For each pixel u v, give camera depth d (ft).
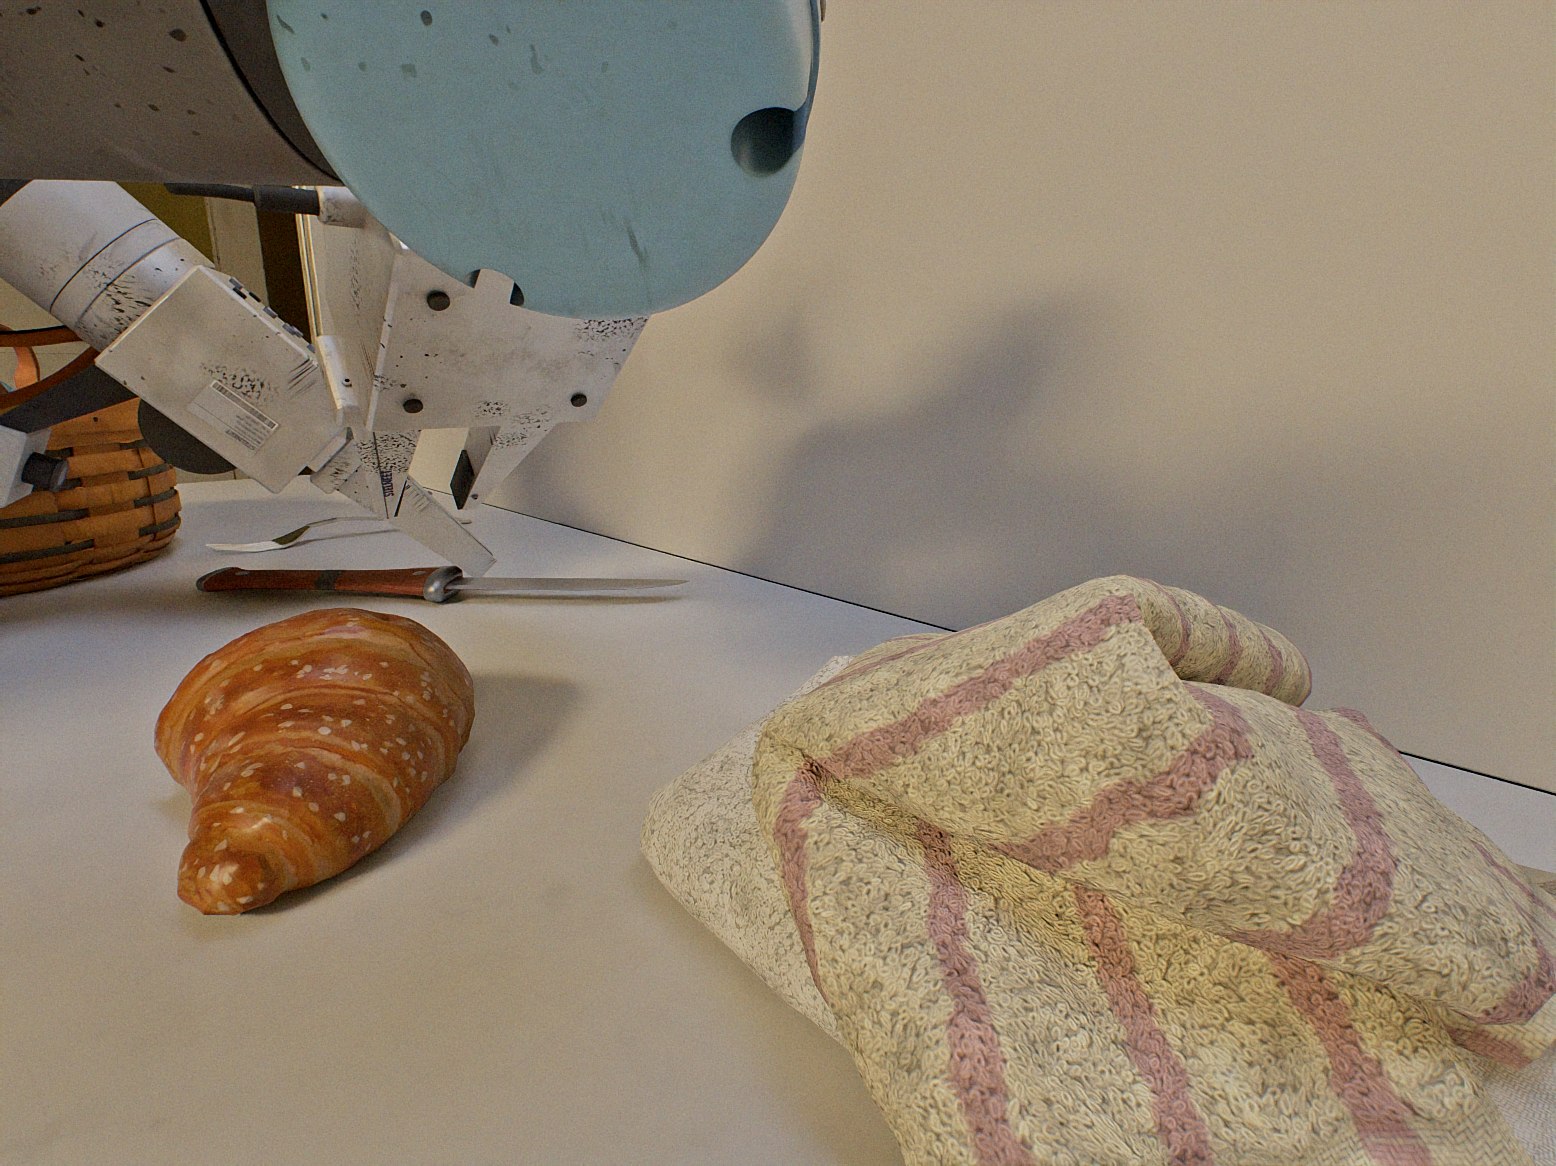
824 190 1.403
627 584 1.482
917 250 1.297
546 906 0.654
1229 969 0.419
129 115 0.352
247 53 0.327
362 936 0.615
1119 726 0.396
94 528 1.523
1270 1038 0.395
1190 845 0.380
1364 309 0.913
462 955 0.598
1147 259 1.062
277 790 0.645
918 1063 0.387
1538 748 0.876
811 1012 0.513
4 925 0.618
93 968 0.577
